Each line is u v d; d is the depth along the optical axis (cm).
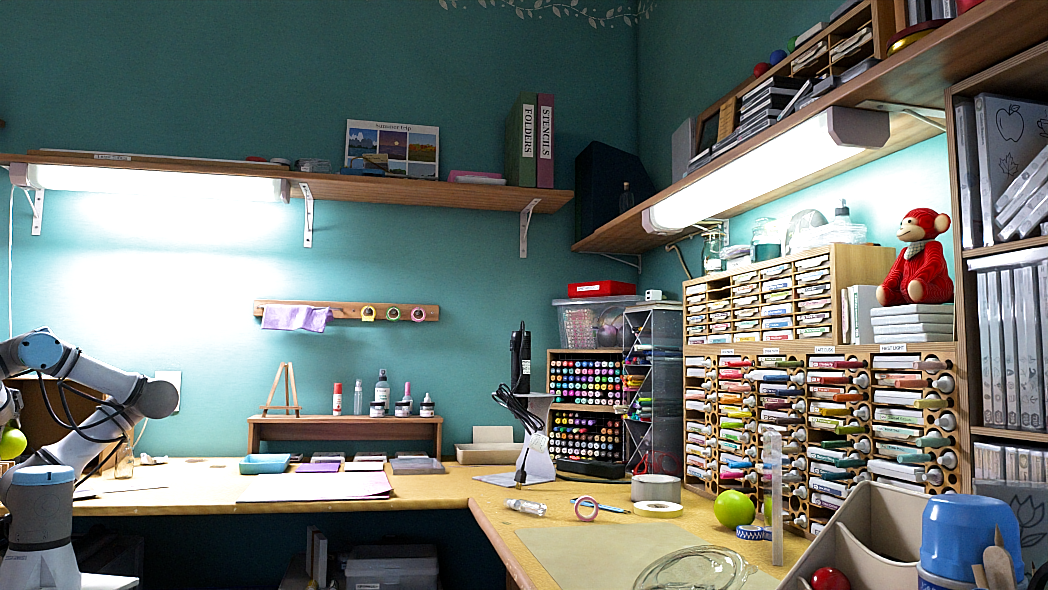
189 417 189.7
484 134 216.7
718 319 143.7
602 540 108.3
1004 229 75.4
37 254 184.9
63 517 107.0
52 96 189.5
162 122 195.5
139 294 189.9
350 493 141.1
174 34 198.5
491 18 221.0
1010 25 68.3
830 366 106.2
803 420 111.7
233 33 202.4
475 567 203.2
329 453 190.9
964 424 79.4
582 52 227.0
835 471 103.9
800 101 99.4
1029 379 71.4
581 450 187.0
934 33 73.5
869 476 96.2
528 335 166.1
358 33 210.8
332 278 202.1
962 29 69.8
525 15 223.8
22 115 187.2
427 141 211.2
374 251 205.6
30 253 184.5
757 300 128.6
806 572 61.1
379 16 212.8
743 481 129.6
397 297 205.8
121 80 194.0
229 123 199.7
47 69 189.8
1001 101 78.8
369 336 202.9
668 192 143.1
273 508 131.9
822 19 131.8
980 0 67.7
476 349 209.6
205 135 197.9
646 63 222.5
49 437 177.5
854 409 100.0
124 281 189.3
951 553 43.5
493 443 202.0
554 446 193.0
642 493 136.4
